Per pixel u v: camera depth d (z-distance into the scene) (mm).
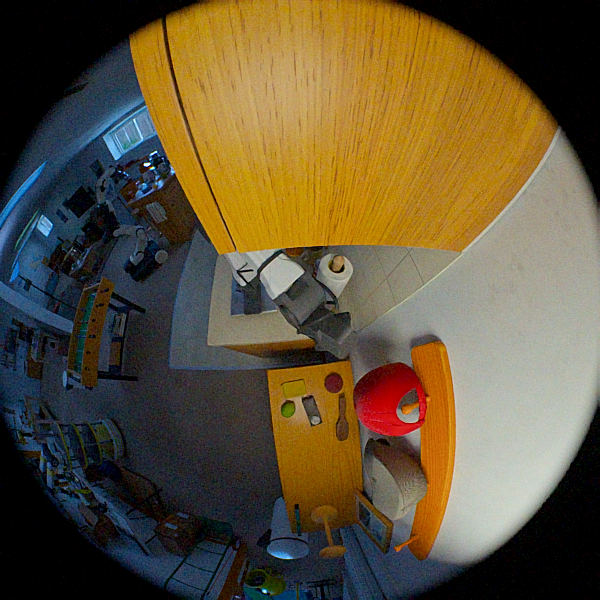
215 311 633
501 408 79
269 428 1168
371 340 511
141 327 1483
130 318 1520
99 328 832
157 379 1265
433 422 191
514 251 76
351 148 63
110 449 624
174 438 1030
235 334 598
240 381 1329
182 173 62
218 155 59
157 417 1095
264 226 115
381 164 70
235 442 1093
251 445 1092
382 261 389
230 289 674
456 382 174
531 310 60
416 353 269
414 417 267
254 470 982
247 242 128
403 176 76
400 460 204
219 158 61
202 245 1961
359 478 452
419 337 281
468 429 122
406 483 145
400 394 224
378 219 115
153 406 1138
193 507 660
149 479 708
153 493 558
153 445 942
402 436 294
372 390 267
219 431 1125
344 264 368
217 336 592
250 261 251
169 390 1235
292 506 390
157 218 1444
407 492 127
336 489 433
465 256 157
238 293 650
